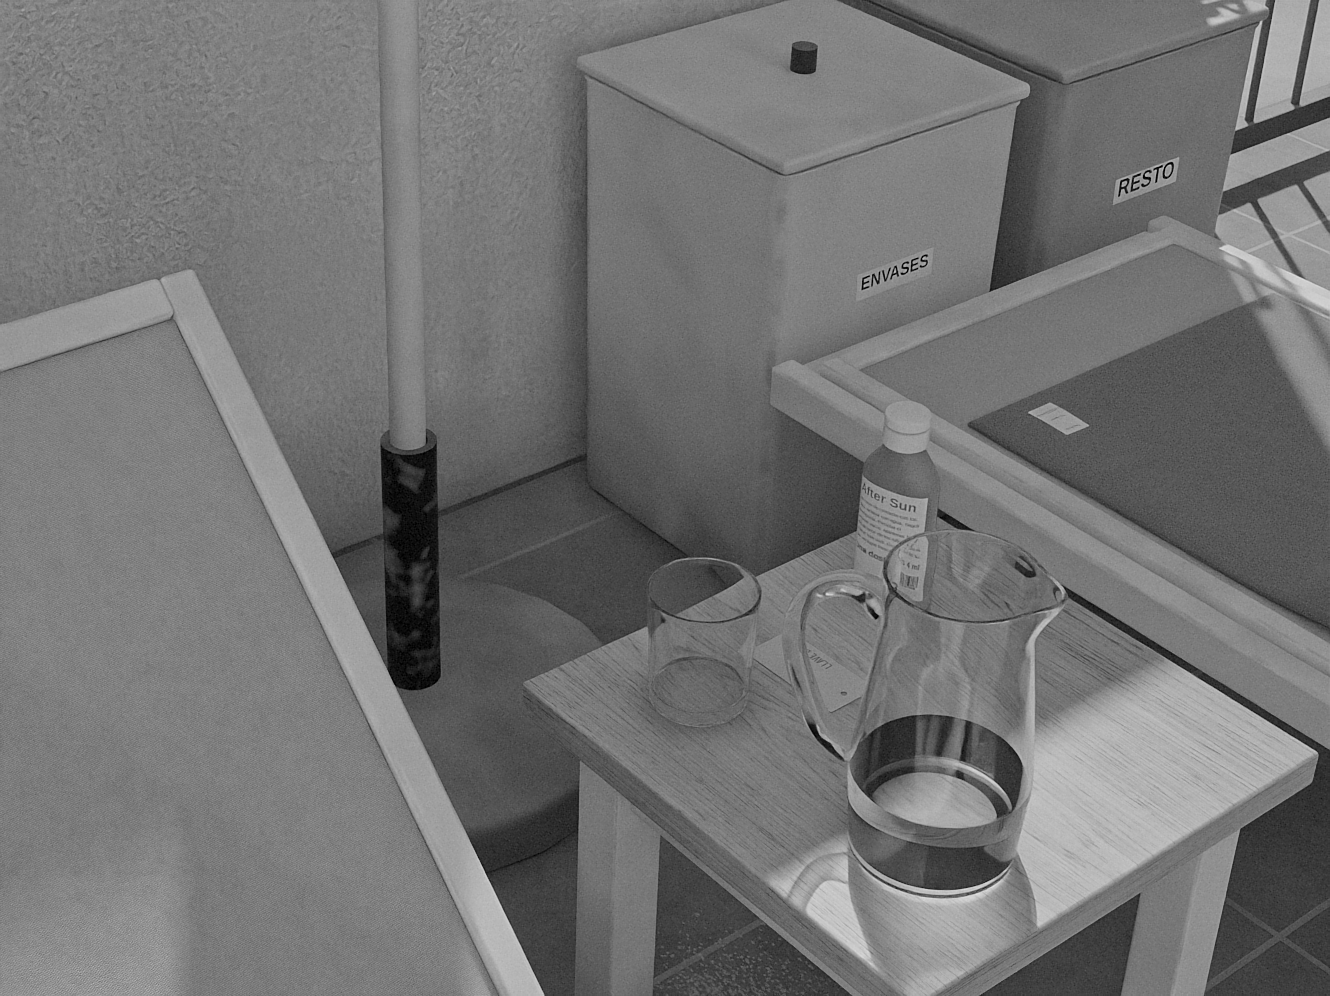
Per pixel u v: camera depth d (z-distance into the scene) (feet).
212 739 4.153
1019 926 4.703
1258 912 6.819
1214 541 6.518
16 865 3.913
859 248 7.554
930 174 7.625
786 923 4.774
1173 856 4.962
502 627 7.520
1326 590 6.264
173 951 3.984
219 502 4.326
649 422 8.192
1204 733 5.274
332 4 7.219
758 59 7.837
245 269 7.442
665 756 5.126
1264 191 11.226
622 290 8.055
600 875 5.536
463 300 8.123
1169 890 5.409
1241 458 6.931
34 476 4.176
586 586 8.121
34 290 6.959
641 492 8.382
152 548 4.231
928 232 7.757
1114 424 7.073
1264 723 5.315
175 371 4.380
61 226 6.925
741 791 5.033
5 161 6.708
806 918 4.710
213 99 7.083
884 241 7.624
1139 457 6.911
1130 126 8.253
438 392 8.235
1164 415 7.134
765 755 5.143
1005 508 6.694
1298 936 6.738
